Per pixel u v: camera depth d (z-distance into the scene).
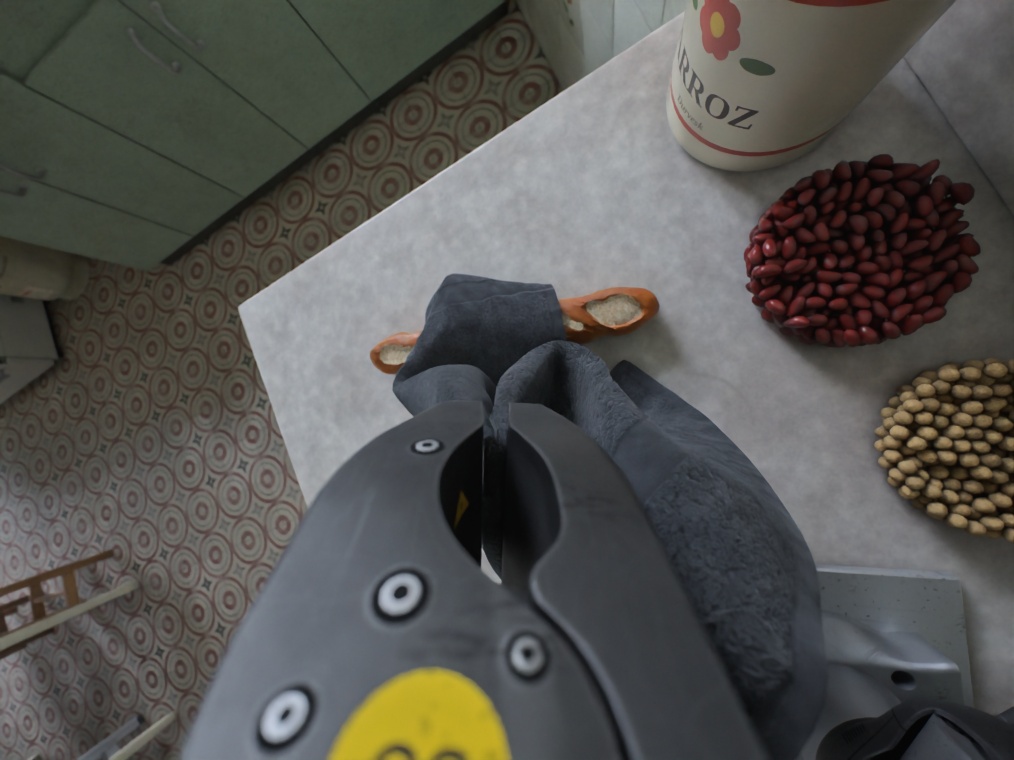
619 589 0.054
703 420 0.224
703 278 0.274
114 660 1.703
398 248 0.344
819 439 0.252
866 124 0.249
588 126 0.299
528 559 0.103
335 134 1.398
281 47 1.018
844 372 0.249
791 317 0.240
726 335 0.269
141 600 1.663
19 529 1.916
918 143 0.241
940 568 0.234
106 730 1.709
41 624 1.378
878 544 0.242
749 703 0.081
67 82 0.903
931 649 0.216
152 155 1.139
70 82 0.905
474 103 1.276
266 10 0.933
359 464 0.079
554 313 0.273
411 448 0.087
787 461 0.257
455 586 0.053
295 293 0.375
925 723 0.177
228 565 1.530
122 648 1.690
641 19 0.564
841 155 0.252
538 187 0.309
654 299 0.263
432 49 1.193
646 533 0.064
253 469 1.505
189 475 1.600
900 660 0.214
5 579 1.939
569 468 0.081
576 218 0.300
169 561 1.621
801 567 0.103
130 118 1.026
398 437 0.093
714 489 0.107
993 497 0.212
